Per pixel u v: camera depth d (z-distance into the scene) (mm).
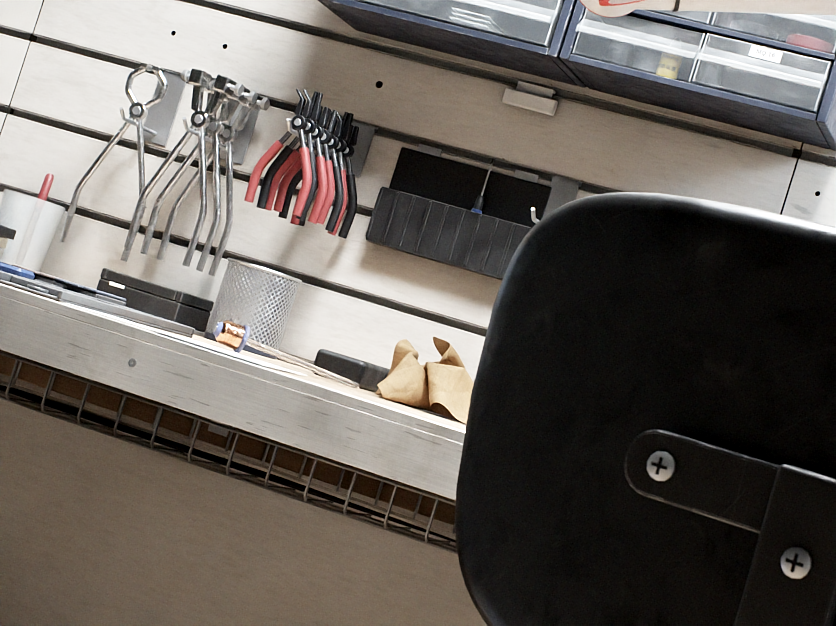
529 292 993
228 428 2253
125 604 2429
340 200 2324
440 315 2355
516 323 996
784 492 868
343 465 2206
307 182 2221
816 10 1969
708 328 924
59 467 2480
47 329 1723
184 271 2463
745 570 897
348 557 2350
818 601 855
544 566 960
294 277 2319
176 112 2494
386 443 1616
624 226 960
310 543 2367
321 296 2403
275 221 2434
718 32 2143
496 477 988
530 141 2348
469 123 2374
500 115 2364
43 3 2572
